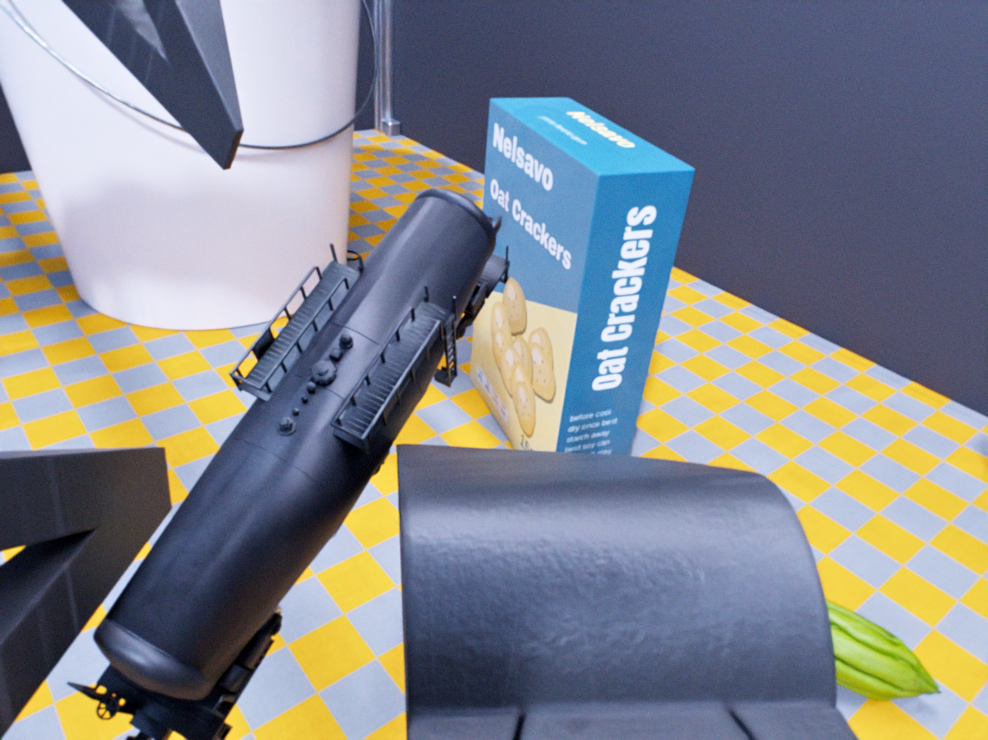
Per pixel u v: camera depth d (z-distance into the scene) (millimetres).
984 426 520
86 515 90
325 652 328
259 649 96
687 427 491
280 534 91
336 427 93
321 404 97
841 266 580
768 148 598
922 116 505
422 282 108
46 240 651
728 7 590
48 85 444
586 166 326
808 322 616
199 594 85
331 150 534
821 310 603
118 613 85
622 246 342
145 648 82
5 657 77
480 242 115
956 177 500
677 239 352
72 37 421
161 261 507
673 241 351
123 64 141
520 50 783
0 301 558
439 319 105
